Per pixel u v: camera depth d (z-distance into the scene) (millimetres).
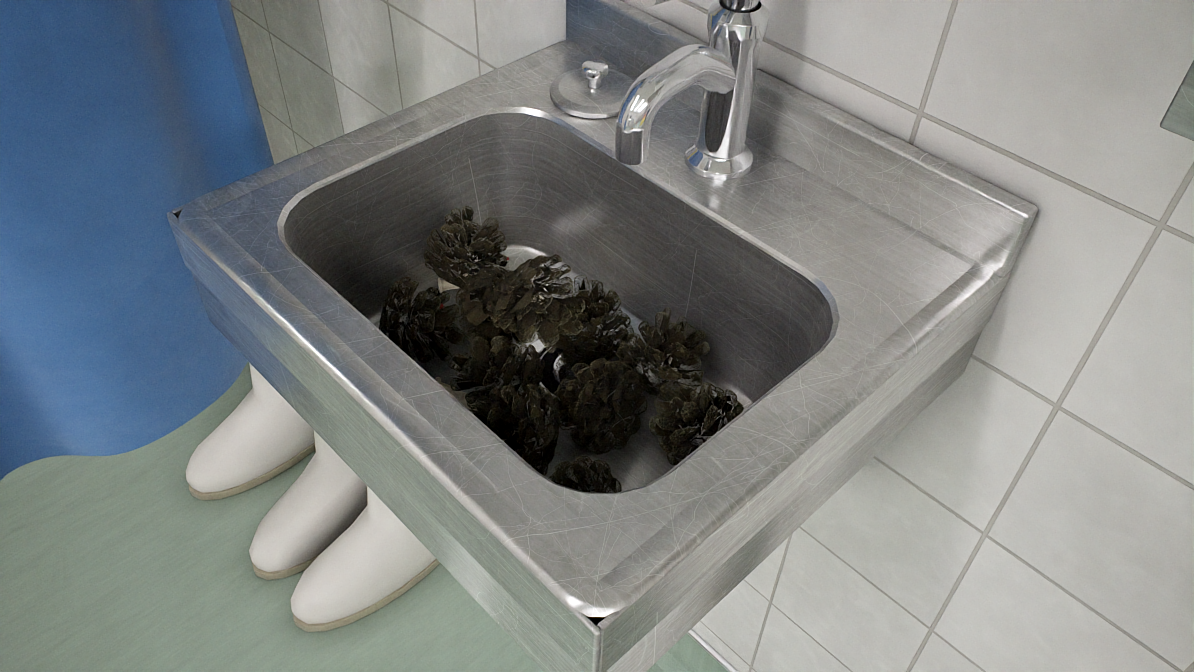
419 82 1025
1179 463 579
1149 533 620
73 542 1388
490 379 650
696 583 477
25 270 791
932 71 571
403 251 714
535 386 589
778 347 629
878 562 844
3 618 1303
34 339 840
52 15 700
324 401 553
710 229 630
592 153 685
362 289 703
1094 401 601
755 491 469
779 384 521
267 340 580
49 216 774
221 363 1000
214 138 895
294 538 1324
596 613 420
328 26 1117
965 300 569
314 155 655
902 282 581
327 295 558
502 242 719
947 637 825
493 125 713
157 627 1299
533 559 436
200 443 1440
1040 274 584
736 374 671
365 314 716
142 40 769
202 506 1437
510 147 727
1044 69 522
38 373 869
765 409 505
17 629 1293
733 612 1089
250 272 568
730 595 1074
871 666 934
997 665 794
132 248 843
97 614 1310
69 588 1337
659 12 712
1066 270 570
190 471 1414
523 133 720
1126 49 486
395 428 488
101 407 914
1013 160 561
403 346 672
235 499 1447
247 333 616
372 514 1265
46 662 1261
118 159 792
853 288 576
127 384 914
